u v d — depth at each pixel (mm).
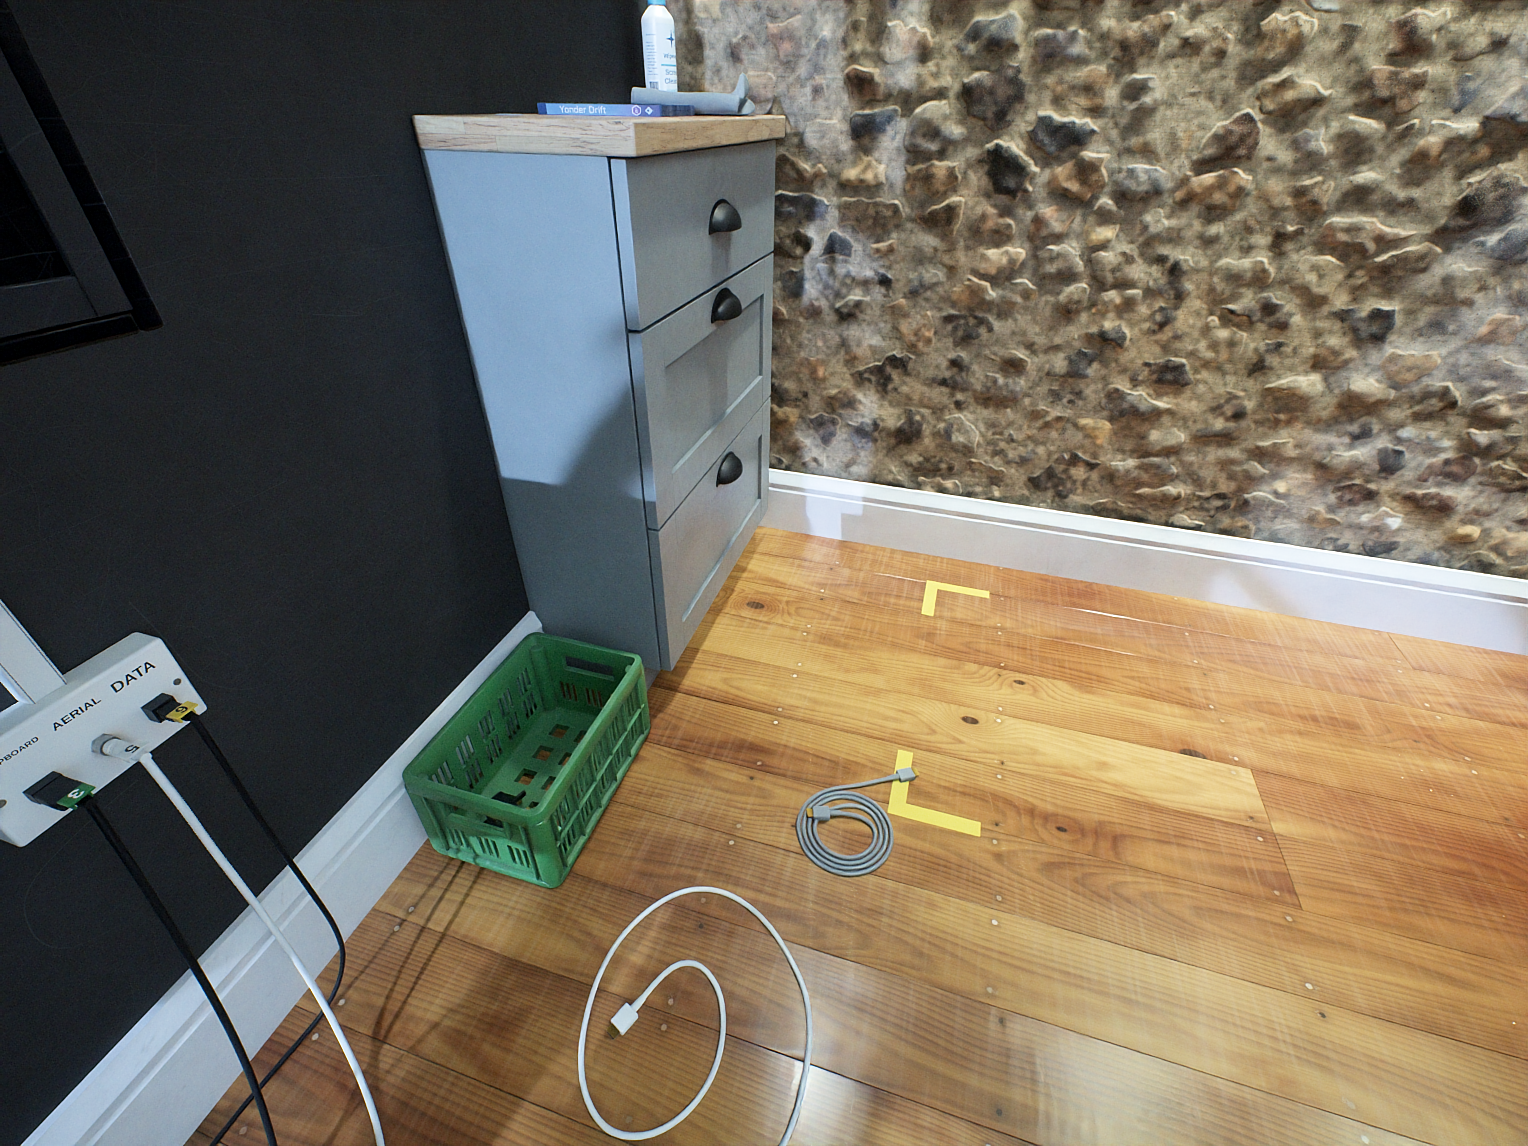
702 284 949
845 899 883
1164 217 1122
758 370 1317
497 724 1004
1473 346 1098
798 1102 698
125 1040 610
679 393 960
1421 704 1190
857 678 1225
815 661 1261
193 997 655
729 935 843
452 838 898
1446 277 1060
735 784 1030
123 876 588
